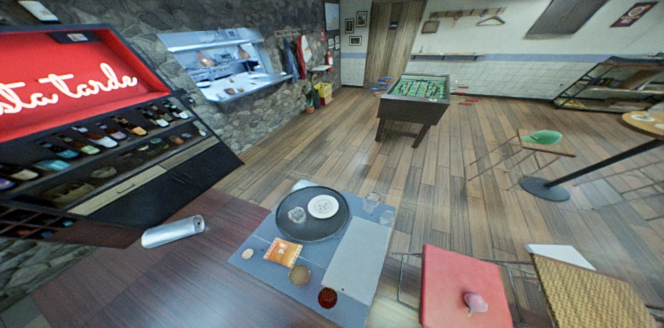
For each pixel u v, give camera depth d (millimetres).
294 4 2484
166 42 3820
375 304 1165
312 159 2430
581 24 2556
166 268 1403
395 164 2266
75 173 1279
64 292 1304
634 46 2594
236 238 1574
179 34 3961
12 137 900
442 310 681
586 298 694
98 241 1366
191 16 1537
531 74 3288
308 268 661
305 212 868
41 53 986
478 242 1449
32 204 1021
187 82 1693
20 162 1071
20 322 1178
